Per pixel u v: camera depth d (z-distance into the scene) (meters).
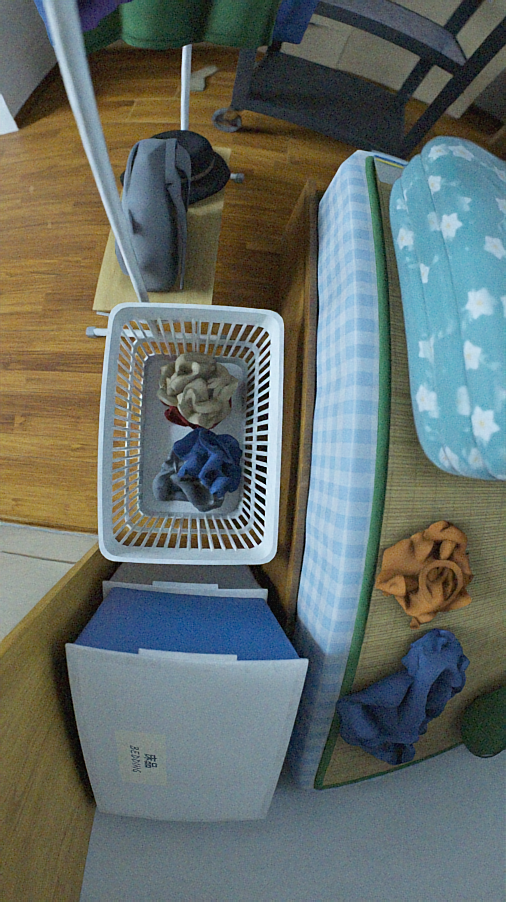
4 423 0.874
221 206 0.801
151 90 0.932
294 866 0.307
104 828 0.365
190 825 0.425
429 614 0.467
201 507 0.875
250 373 0.982
